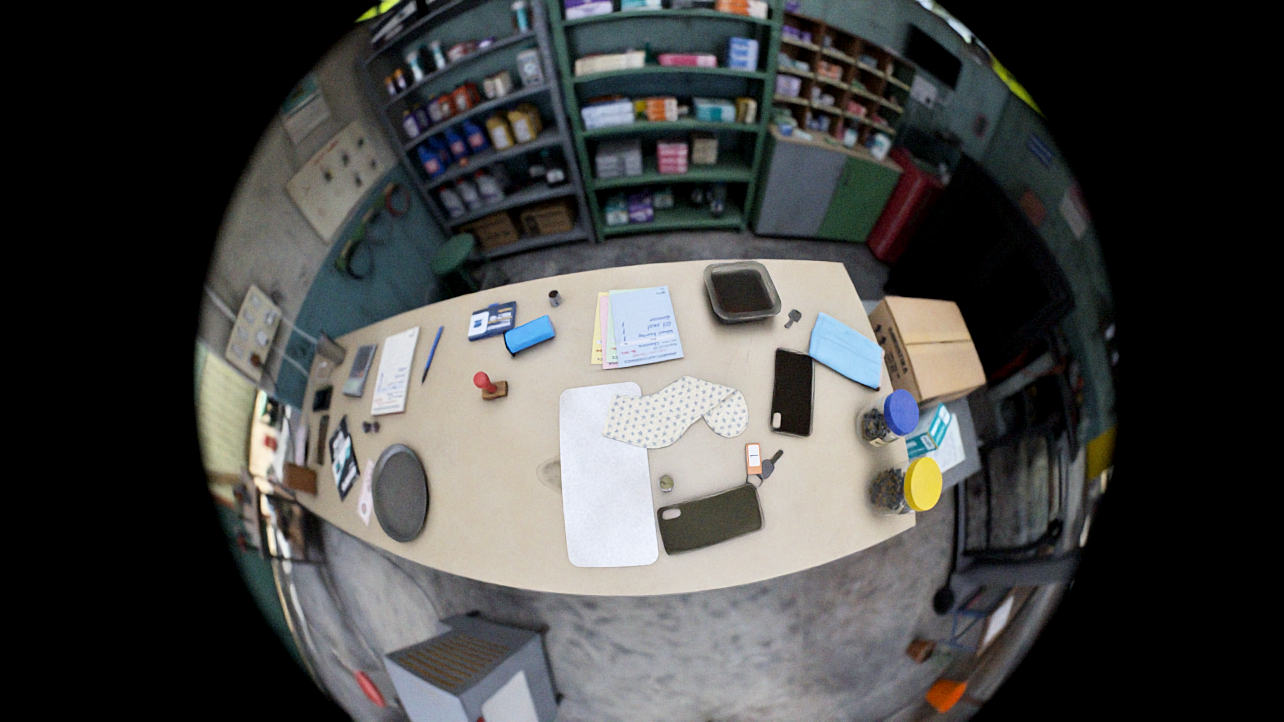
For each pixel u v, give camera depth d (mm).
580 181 1395
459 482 428
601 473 431
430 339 547
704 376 489
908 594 904
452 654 517
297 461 395
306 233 438
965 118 652
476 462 443
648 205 1645
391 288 1072
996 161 723
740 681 847
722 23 712
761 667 873
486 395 473
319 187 414
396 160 866
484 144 1155
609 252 1806
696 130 1415
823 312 531
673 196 1880
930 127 935
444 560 370
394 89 501
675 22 724
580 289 569
